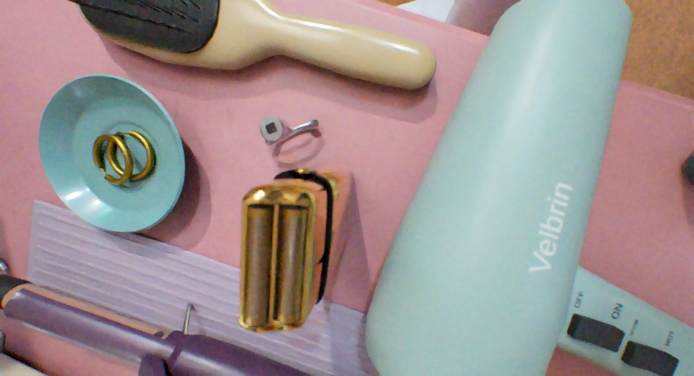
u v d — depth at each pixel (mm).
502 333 103
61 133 189
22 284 194
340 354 207
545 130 106
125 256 214
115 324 185
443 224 117
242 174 196
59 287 224
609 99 111
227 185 199
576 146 106
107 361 236
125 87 175
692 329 152
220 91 188
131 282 217
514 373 105
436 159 136
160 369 169
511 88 114
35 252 222
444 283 110
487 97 121
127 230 189
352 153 186
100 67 194
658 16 805
